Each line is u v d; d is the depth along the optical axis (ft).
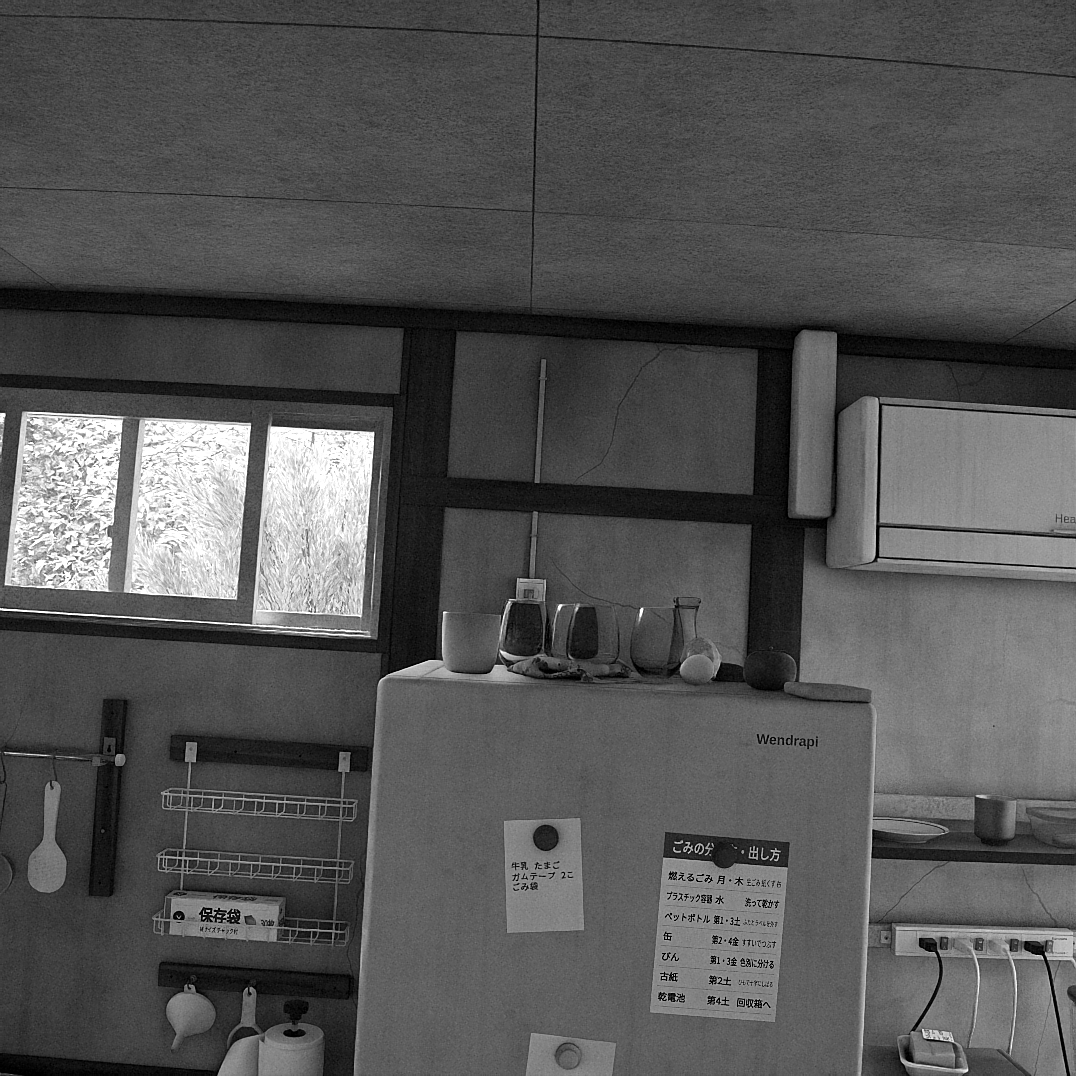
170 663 6.716
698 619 6.776
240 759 6.605
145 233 5.730
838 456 6.626
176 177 4.955
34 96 4.189
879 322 6.601
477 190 4.946
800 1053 4.162
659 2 3.360
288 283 6.498
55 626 6.715
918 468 6.187
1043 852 5.898
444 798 4.240
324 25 3.603
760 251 5.517
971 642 6.781
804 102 3.941
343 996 6.481
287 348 6.907
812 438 6.645
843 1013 4.178
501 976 4.179
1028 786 6.702
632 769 4.258
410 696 4.275
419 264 6.028
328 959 6.561
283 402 6.878
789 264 5.681
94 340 6.899
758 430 6.873
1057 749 6.725
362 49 3.744
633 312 6.713
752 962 4.192
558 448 6.866
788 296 6.214
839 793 4.257
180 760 6.661
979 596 6.809
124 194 5.189
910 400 6.258
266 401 6.878
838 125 4.101
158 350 6.897
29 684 6.693
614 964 4.187
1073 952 6.441
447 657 5.022
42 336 6.898
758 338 6.883
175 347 6.900
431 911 4.199
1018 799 6.559
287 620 7.008
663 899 4.211
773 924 4.206
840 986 4.188
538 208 5.122
